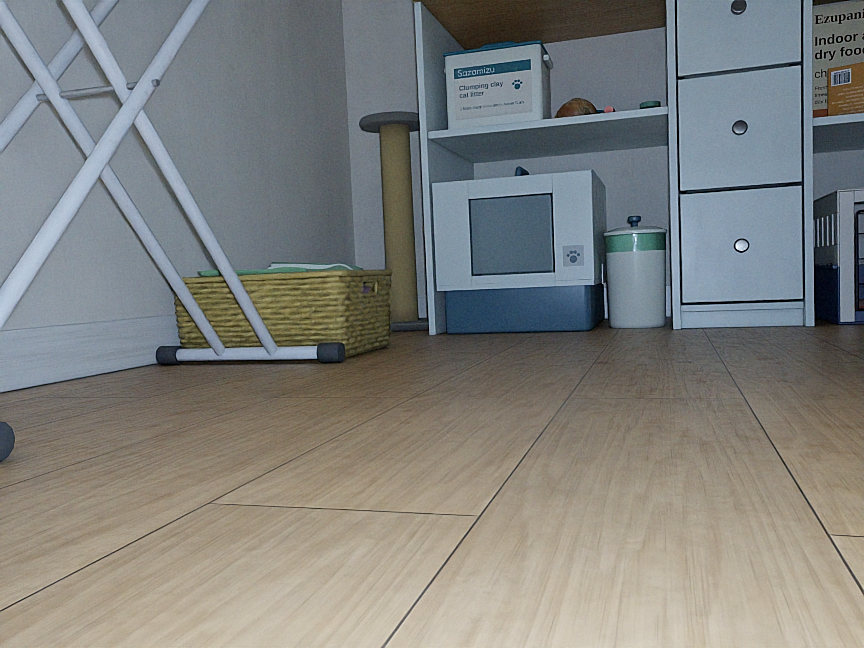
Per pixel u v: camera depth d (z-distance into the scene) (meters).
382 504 0.502
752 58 1.717
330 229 2.376
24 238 1.246
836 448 0.601
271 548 0.429
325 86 2.368
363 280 1.539
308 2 2.270
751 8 1.710
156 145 1.115
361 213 2.543
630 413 0.781
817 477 0.523
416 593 0.358
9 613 0.360
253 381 1.183
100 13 1.227
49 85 1.071
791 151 1.708
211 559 0.416
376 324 1.614
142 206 1.525
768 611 0.325
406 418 0.808
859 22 1.894
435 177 2.010
